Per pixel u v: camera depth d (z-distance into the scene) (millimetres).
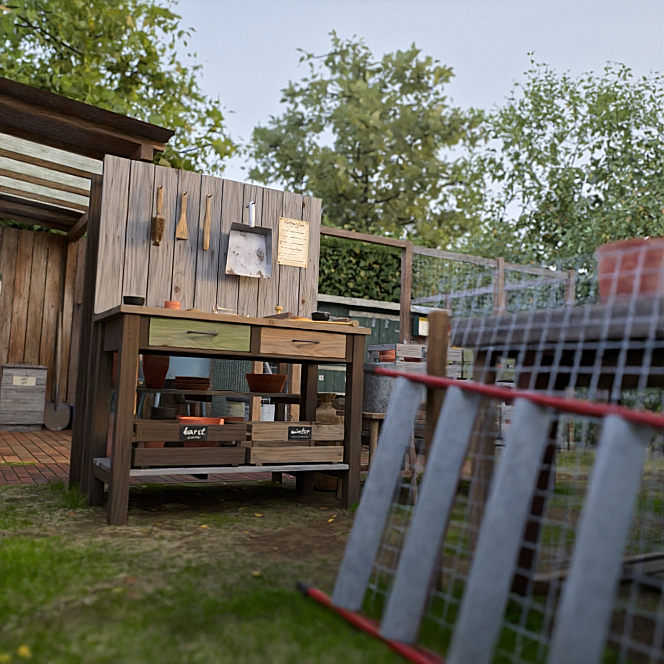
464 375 3587
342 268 9396
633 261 1358
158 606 1512
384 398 3044
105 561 1862
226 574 1797
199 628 1380
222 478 3680
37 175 5585
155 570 1811
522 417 1172
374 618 1415
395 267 9794
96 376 2780
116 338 2572
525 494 1156
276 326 2726
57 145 4686
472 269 9441
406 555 1296
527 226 8688
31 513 2458
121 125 4372
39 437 5794
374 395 3047
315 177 20061
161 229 2954
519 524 1147
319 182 20539
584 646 946
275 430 2717
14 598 1494
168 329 2498
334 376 7350
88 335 3123
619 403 1951
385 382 3038
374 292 9463
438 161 21382
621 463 991
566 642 942
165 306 2930
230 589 1659
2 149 4984
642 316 1222
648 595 1734
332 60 24917
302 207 3393
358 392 2904
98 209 3179
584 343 1491
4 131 4518
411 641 1277
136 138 4445
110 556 1925
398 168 23180
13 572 1676
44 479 3390
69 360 7138
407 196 22281
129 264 2926
